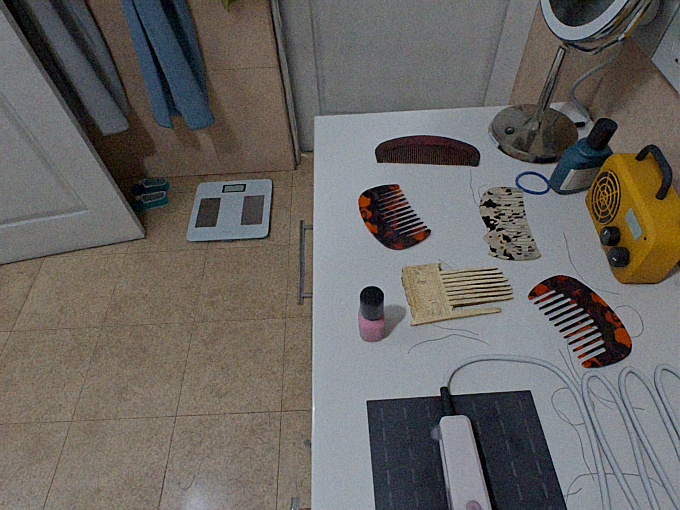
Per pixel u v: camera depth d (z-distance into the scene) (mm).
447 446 376
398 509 375
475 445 377
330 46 1512
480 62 1491
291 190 1769
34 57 1100
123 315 1458
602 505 371
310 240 1612
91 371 1346
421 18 1401
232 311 1449
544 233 547
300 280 648
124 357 1368
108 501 1132
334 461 402
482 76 1532
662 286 495
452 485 358
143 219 1711
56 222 1502
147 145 1714
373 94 1638
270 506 1108
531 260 524
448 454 372
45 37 1197
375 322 442
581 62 699
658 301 484
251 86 1527
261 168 1826
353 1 1385
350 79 1601
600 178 528
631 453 395
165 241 1640
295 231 1640
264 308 1450
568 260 521
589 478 385
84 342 1405
